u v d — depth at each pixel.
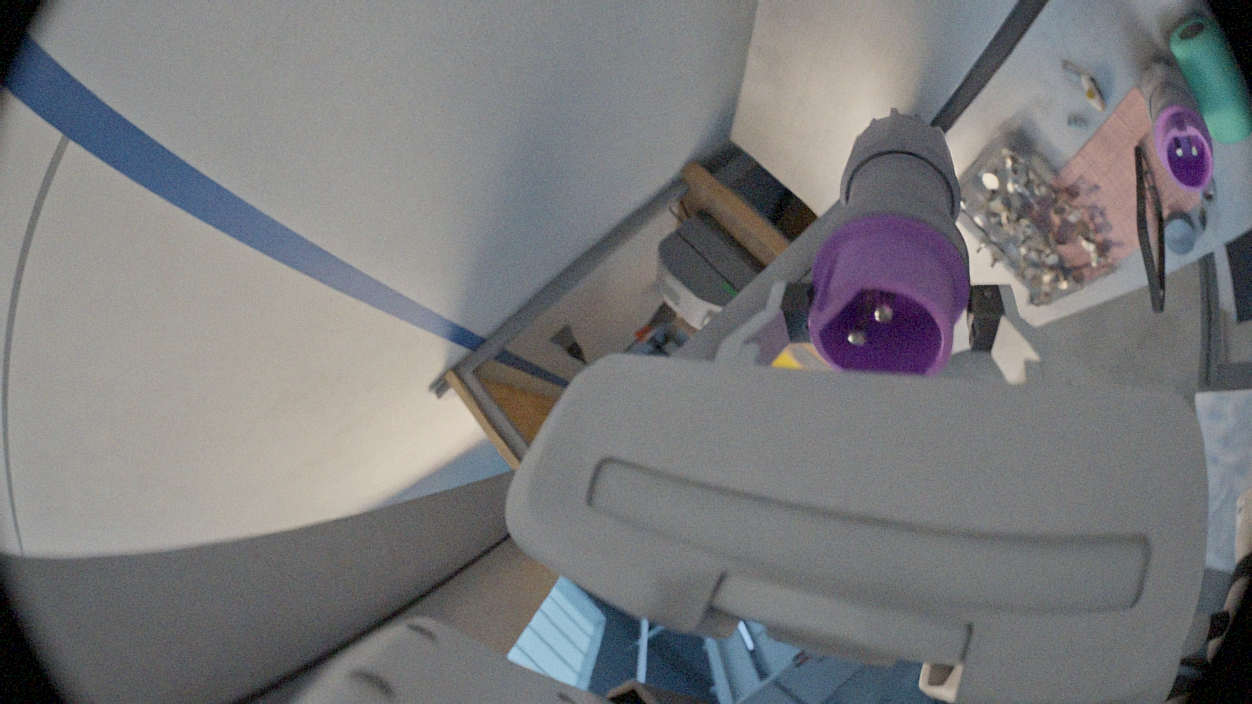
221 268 0.255
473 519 0.189
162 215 0.169
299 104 0.221
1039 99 0.206
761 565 0.072
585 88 0.453
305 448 0.572
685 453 0.098
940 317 0.084
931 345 0.103
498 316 0.779
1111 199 0.182
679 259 0.856
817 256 0.123
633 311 1.503
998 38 0.207
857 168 0.151
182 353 0.258
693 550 0.079
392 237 0.422
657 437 0.105
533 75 0.382
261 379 0.390
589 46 0.395
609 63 0.440
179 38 0.096
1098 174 0.185
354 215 0.355
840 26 0.356
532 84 0.392
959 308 0.100
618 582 0.070
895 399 0.079
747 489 0.083
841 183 0.161
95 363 0.150
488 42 0.309
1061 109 0.188
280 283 0.331
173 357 0.249
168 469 0.300
